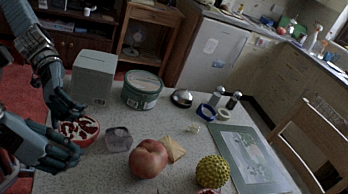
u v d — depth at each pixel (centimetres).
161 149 50.1
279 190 61.5
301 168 92.8
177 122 72.4
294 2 253.2
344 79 162.7
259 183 61.4
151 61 223.9
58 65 42.6
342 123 153.8
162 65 222.3
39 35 43.3
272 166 69.3
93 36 185.9
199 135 70.8
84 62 59.3
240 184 58.9
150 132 64.7
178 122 72.6
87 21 208.7
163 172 54.8
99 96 63.5
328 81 171.1
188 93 79.4
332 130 84.8
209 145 68.5
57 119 40.7
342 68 206.4
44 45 42.9
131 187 48.5
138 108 69.9
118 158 53.7
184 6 207.6
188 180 55.2
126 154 55.5
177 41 214.5
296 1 252.9
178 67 208.8
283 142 102.3
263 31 199.4
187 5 201.5
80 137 48.0
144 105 69.7
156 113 72.5
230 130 77.7
